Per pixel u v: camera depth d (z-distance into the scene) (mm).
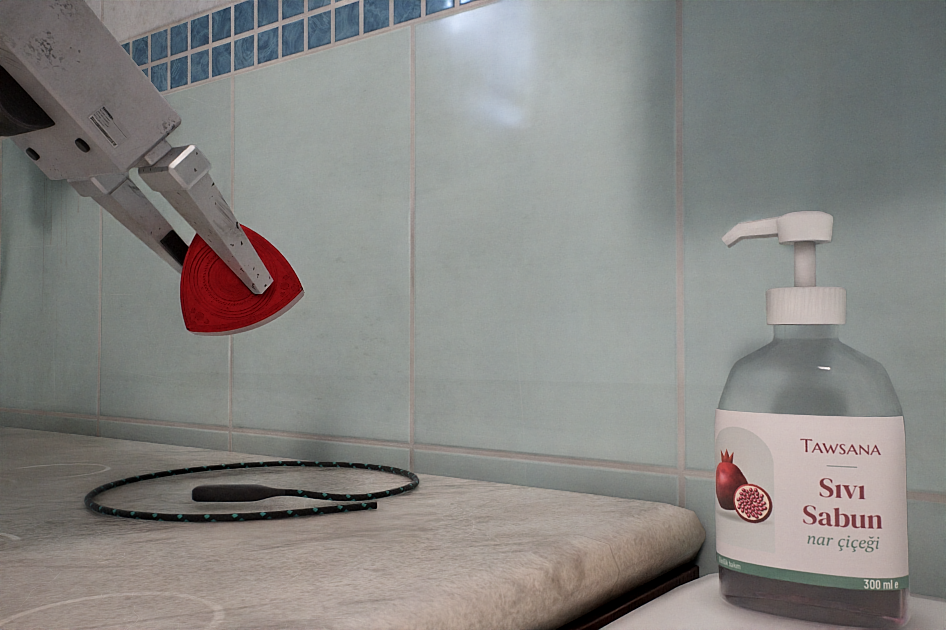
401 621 285
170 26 788
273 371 694
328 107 664
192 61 767
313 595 302
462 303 582
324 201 664
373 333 630
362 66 643
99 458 661
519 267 555
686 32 491
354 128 646
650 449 498
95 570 337
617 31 517
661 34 500
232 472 586
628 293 508
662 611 381
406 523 420
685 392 486
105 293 842
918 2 422
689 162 488
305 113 679
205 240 381
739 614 378
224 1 742
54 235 900
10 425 944
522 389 551
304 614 281
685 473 485
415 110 611
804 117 451
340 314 651
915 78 421
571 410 529
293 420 679
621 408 509
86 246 864
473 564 343
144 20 812
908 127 422
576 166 532
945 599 404
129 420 812
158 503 475
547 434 539
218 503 474
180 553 363
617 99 516
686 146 489
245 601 295
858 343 433
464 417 578
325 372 659
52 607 291
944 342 411
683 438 486
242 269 384
